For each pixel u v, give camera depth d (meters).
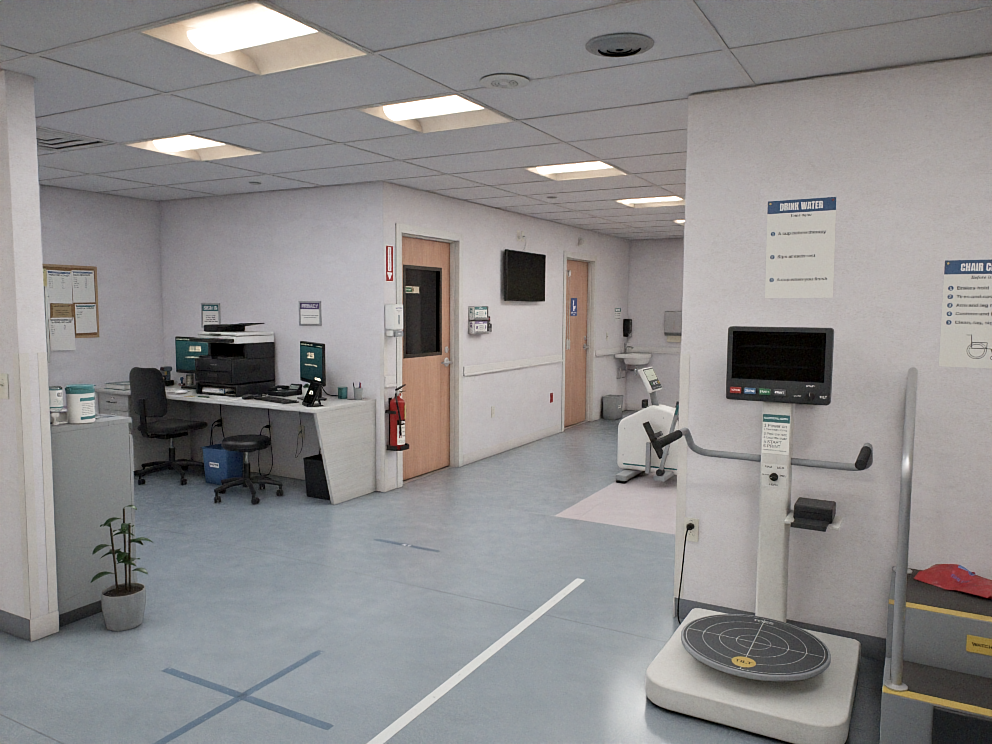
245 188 6.474
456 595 4.009
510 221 7.898
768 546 3.315
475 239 7.298
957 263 3.070
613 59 3.041
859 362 3.270
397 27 2.711
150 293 7.284
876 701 2.964
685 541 3.586
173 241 7.260
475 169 5.498
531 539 4.981
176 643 3.427
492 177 5.836
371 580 4.221
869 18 2.607
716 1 2.466
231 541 4.904
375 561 4.534
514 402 8.169
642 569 4.426
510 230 7.907
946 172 3.068
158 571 4.348
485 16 2.603
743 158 3.442
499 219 7.691
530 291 8.198
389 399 6.217
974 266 3.043
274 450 6.807
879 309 3.219
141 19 2.656
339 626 3.615
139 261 7.166
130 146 4.752
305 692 2.999
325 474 5.934
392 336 6.219
